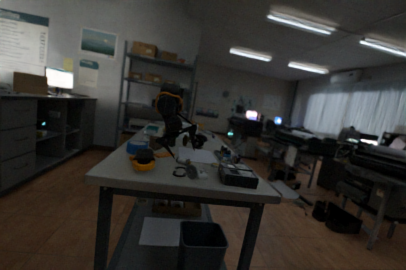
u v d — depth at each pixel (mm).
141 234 1293
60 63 3319
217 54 6586
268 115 8934
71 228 1547
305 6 2964
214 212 2176
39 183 2116
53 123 2580
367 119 4960
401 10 2612
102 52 3367
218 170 946
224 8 3471
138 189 705
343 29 3433
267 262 1553
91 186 2263
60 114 2572
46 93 2147
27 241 1341
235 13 3581
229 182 795
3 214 1550
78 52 3322
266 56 5697
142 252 1149
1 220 1483
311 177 3509
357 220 2242
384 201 1851
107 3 3254
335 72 6187
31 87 2064
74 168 2657
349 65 5274
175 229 1406
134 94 3553
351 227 2166
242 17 3686
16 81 1986
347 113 5582
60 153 2655
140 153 880
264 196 773
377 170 1925
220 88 8462
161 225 1423
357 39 3703
